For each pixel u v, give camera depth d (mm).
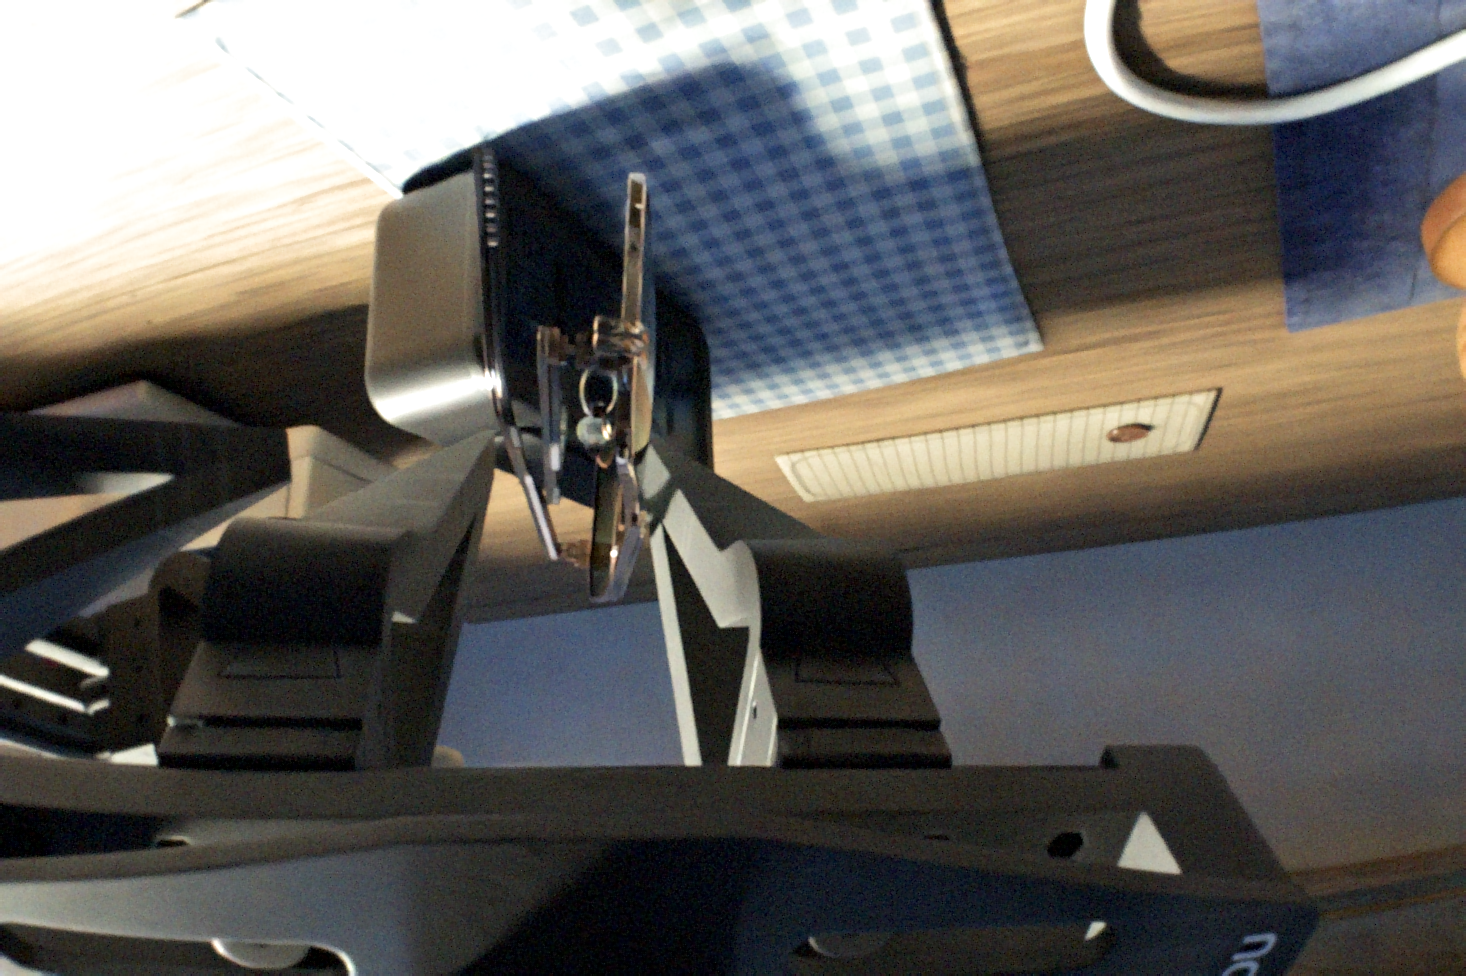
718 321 414
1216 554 755
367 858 81
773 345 436
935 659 801
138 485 183
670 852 84
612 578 226
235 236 346
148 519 174
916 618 815
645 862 85
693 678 162
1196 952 101
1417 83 281
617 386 143
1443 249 346
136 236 342
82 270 358
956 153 319
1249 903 99
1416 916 634
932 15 264
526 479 214
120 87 273
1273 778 702
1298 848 684
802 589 126
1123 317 430
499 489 596
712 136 307
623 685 882
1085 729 752
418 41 266
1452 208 328
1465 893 588
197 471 180
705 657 165
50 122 282
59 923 81
